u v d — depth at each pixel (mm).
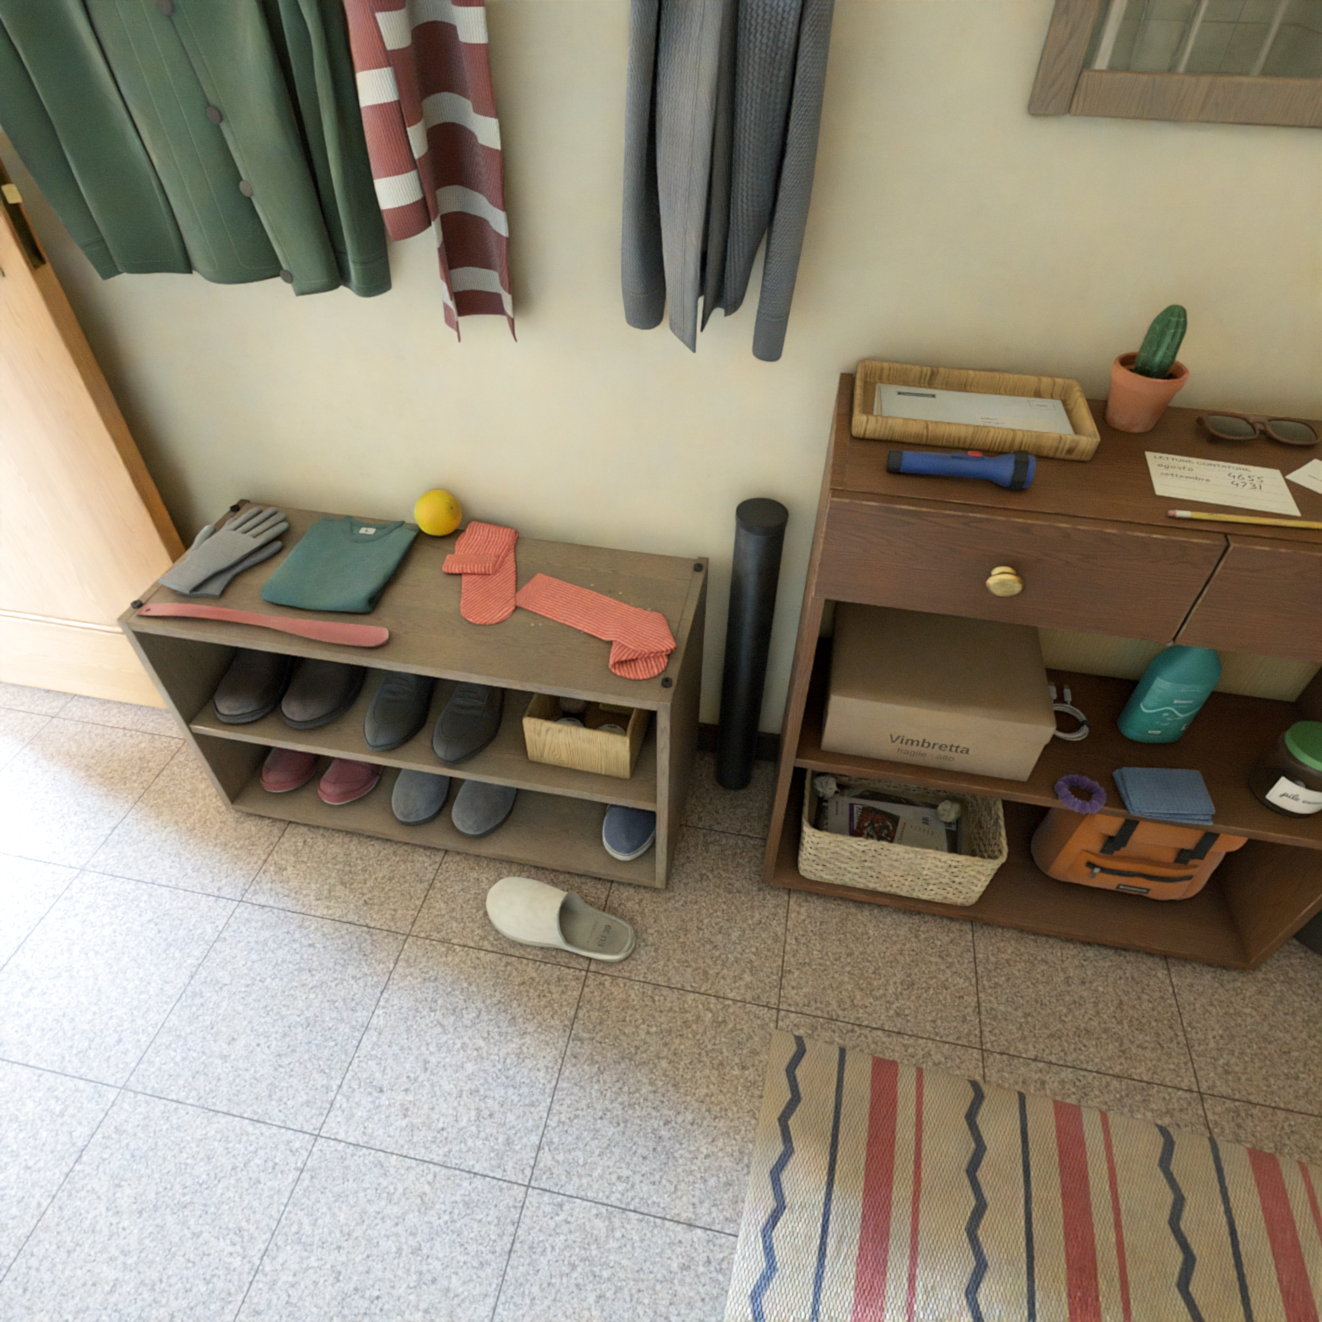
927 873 1349
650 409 1210
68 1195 1115
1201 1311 1030
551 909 1340
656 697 1122
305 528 1403
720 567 1379
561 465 1305
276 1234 1085
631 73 821
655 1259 1069
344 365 1261
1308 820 1140
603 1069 1239
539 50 937
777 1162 1146
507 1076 1230
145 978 1335
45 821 1553
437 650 1186
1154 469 927
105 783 1618
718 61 763
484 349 1198
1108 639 1296
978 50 860
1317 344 981
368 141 926
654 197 942
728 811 1581
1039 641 1225
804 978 1343
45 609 1618
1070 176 918
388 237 1115
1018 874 1442
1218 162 883
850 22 865
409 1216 1101
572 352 1174
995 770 1181
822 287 1049
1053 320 1021
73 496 1391
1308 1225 1096
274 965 1352
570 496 1342
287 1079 1225
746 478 1256
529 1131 1177
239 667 1412
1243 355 1005
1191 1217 1102
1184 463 937
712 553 1363
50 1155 1150
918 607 956
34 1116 1186
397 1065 1240
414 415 1297
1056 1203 1113
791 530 1302
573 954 1370
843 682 1158
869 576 940
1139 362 957
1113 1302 1036
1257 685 1299
